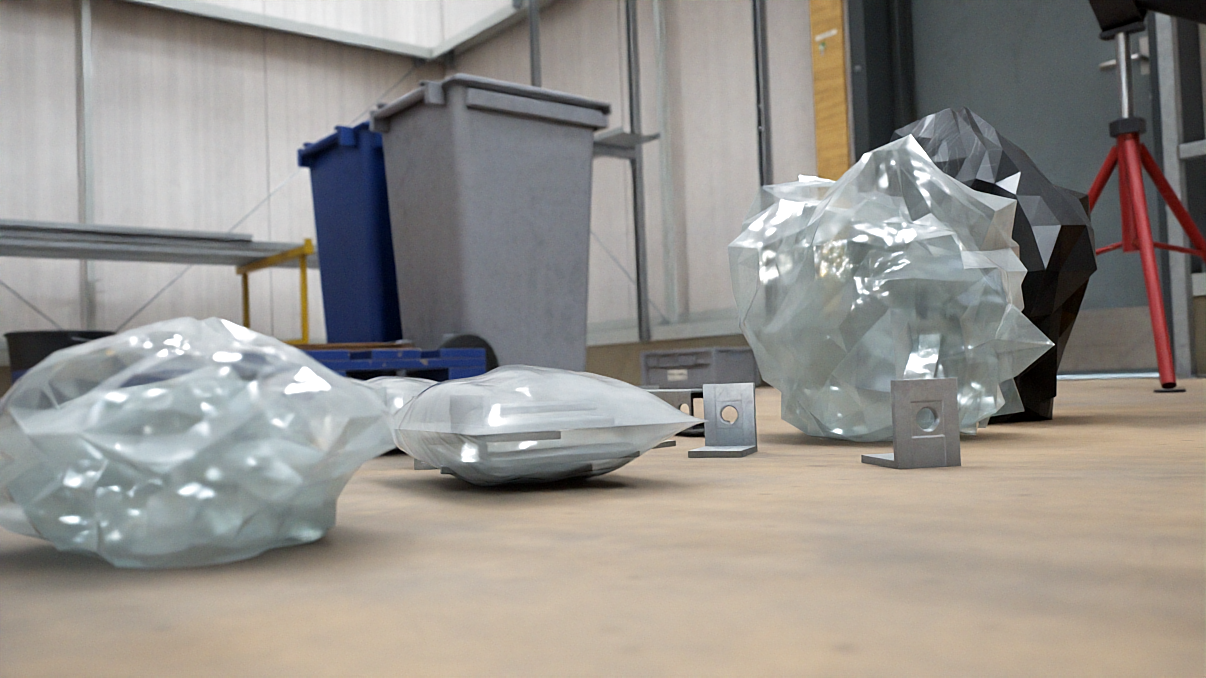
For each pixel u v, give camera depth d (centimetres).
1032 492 46.1
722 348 397.0
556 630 23.9
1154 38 295.5
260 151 579.9
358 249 321.6
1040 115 348.0
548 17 567.6
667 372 411.2
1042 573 28.3
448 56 631.3
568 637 23.2
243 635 24.6
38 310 495.1
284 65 591.6
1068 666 19.6
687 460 70.9
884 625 23.2
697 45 473.9
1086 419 102.3
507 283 280.0
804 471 59.9
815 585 27.9
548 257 288.9
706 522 40.6
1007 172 100.0
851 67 380.5
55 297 509.4
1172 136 283.5
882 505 43.7
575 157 295.0
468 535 39.6
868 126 374.9
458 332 276.3
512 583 29.8
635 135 444.3
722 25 460.9
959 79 372.1
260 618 26.4
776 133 436.0
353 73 619.2
